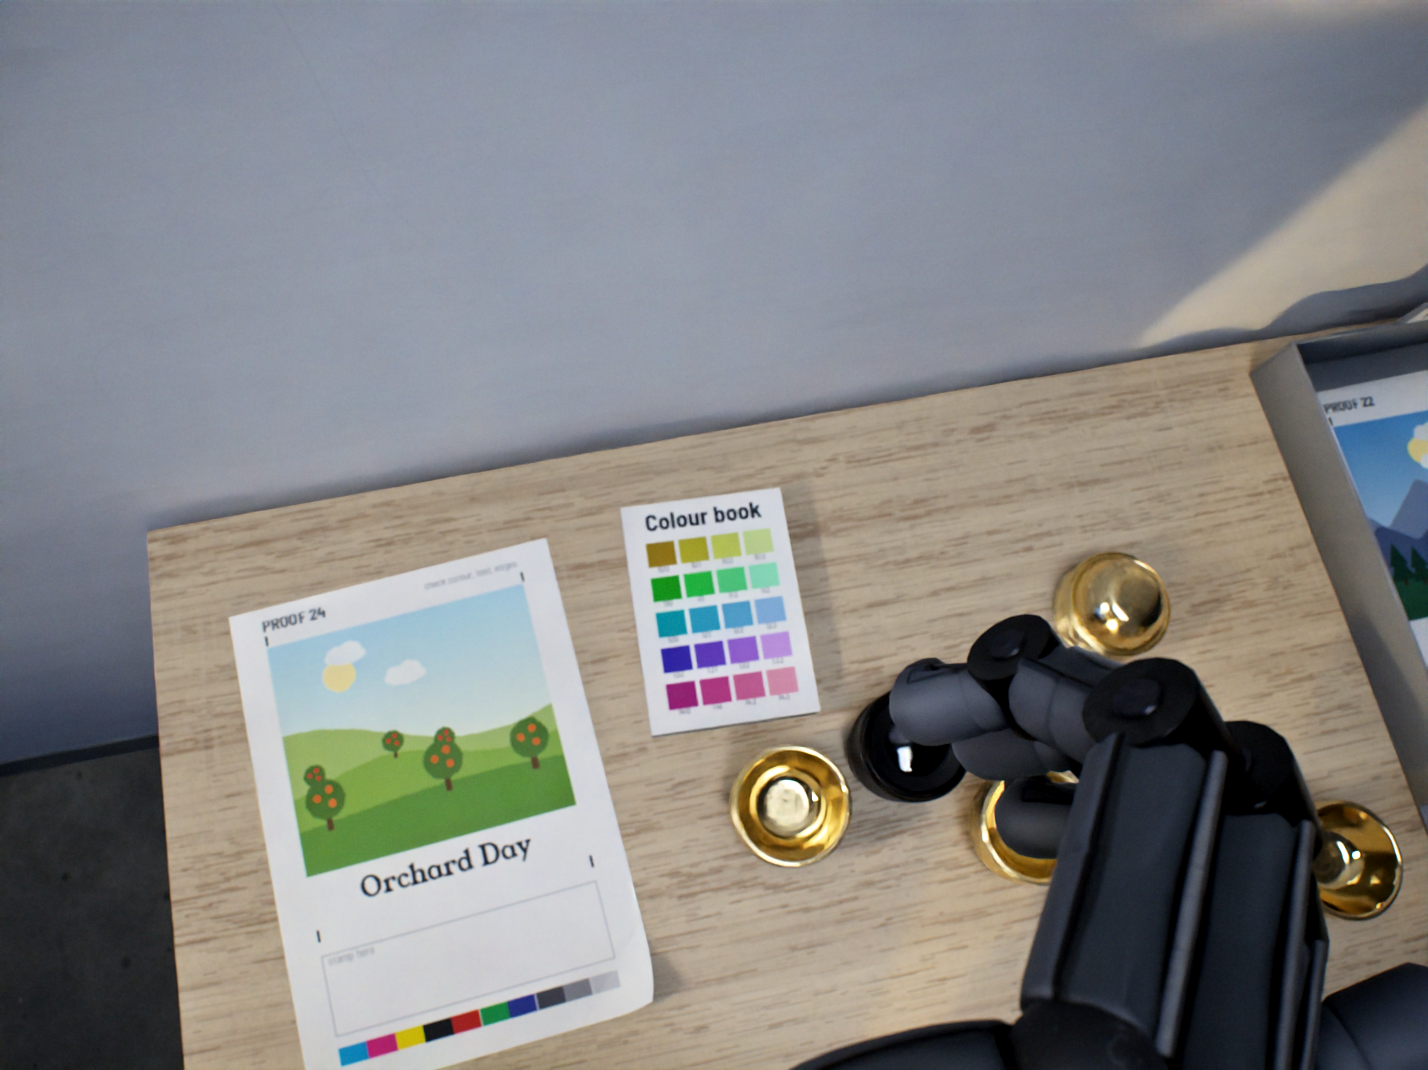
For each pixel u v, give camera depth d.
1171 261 0.604
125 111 0.334
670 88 0.379
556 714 0.638
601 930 0.603
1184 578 0.681
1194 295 0.659
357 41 0.327
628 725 0.638
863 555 0.676
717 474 0.687
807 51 0.374
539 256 0.469
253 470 0.629
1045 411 0.711
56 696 1.072
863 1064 0.086
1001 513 0.688
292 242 0.421
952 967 0.606
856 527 0.681
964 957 0.608
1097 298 0.635
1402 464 0.706
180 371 0.500
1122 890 0.092
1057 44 0.396
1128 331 0.697
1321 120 0.484
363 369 0.537
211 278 0.433
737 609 0.645
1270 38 0.416
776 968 0.602
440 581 0.658
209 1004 0.583
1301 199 0.559
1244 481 0.703
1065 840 0.099
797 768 0.606
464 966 0.594
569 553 0.667
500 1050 0.583
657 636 0.638
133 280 0.422
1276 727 0.655
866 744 0.592
